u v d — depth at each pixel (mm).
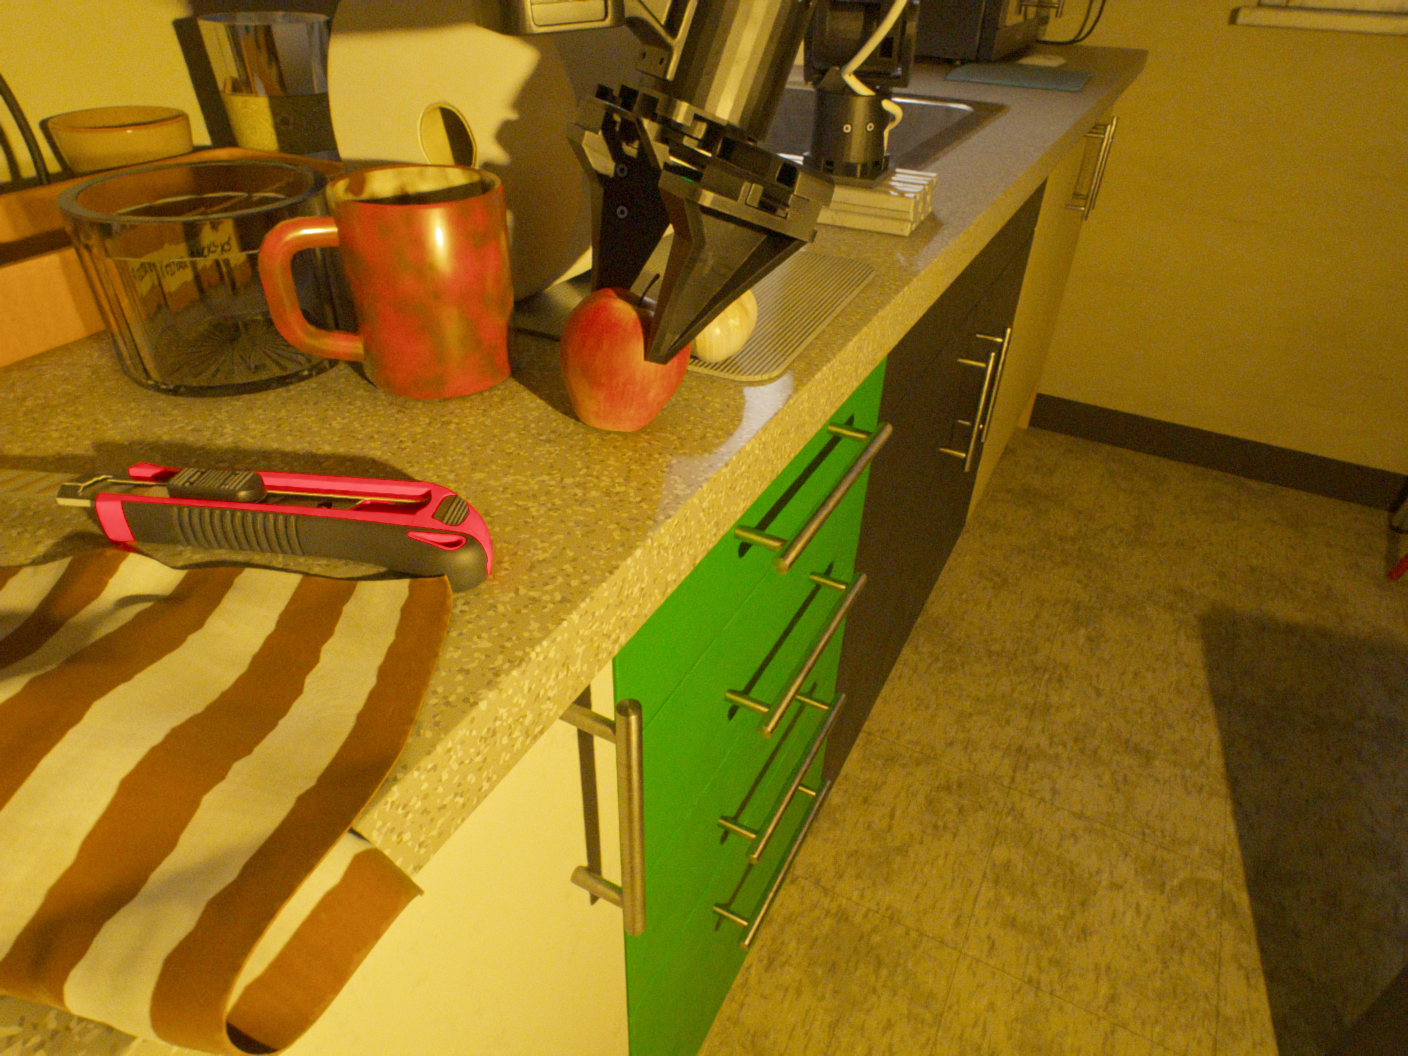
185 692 257
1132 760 1438
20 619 294
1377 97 1738
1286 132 1831
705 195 315
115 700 239
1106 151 1672
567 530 350
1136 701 1549
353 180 429
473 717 270
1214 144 1898
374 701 270
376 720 264
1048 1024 1087
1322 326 1970
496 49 449
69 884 203
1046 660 1630
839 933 1178
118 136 618
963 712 1516
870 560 967
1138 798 1375
